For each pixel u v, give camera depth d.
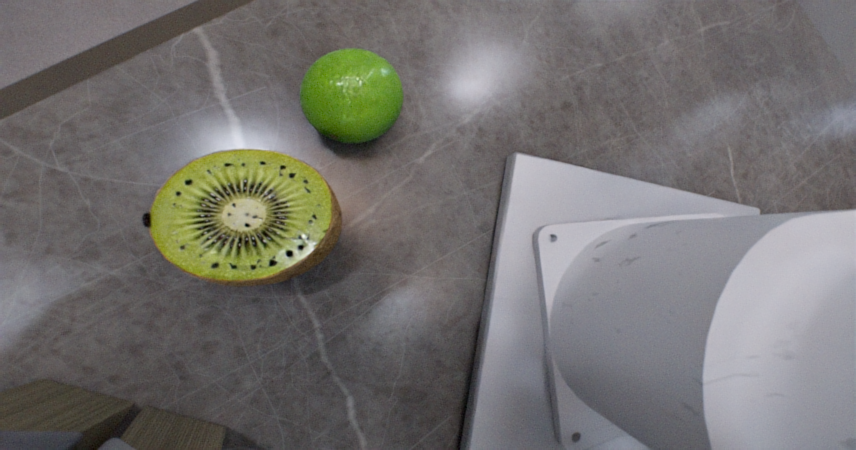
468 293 0.159
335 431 0.137
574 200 0.171
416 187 0.155
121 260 0.119
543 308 0.158
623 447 0.169
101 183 0.119
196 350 0.124
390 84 0.121
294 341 0.135
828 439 0.082
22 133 0.113
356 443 0.139
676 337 0.099
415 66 0.159
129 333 0.118
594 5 0.196
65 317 0.113
